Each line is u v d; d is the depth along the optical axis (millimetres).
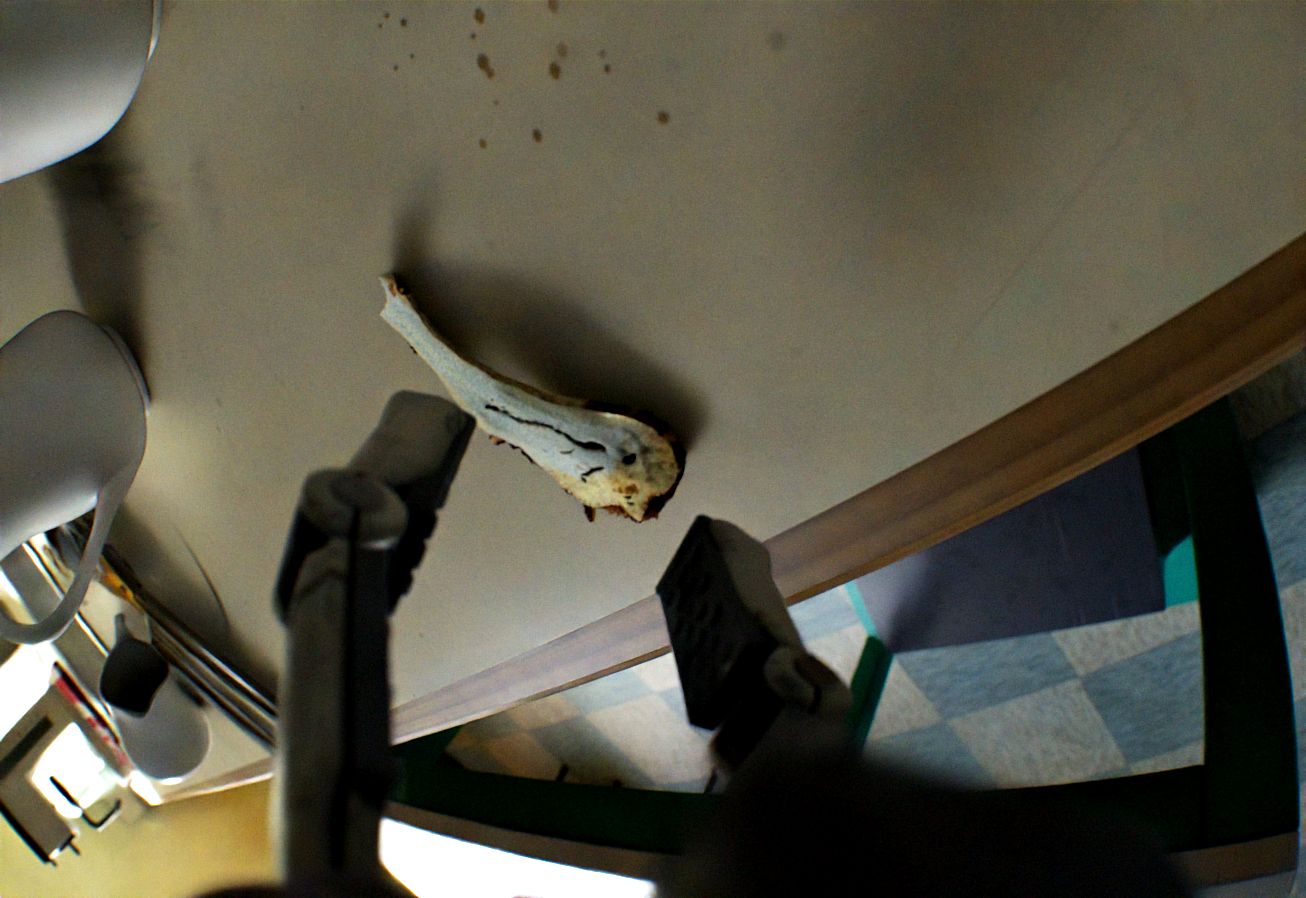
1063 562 845
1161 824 196
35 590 921
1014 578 893
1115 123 80
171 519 296
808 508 139
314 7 126
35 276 256
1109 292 93
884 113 96
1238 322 83
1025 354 104
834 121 100
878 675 1140
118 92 135
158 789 1208
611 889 336
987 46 83
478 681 232
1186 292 86
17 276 269
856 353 118
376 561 73
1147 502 749
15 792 1063
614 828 354
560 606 189
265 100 144
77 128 132
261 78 141
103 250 212
